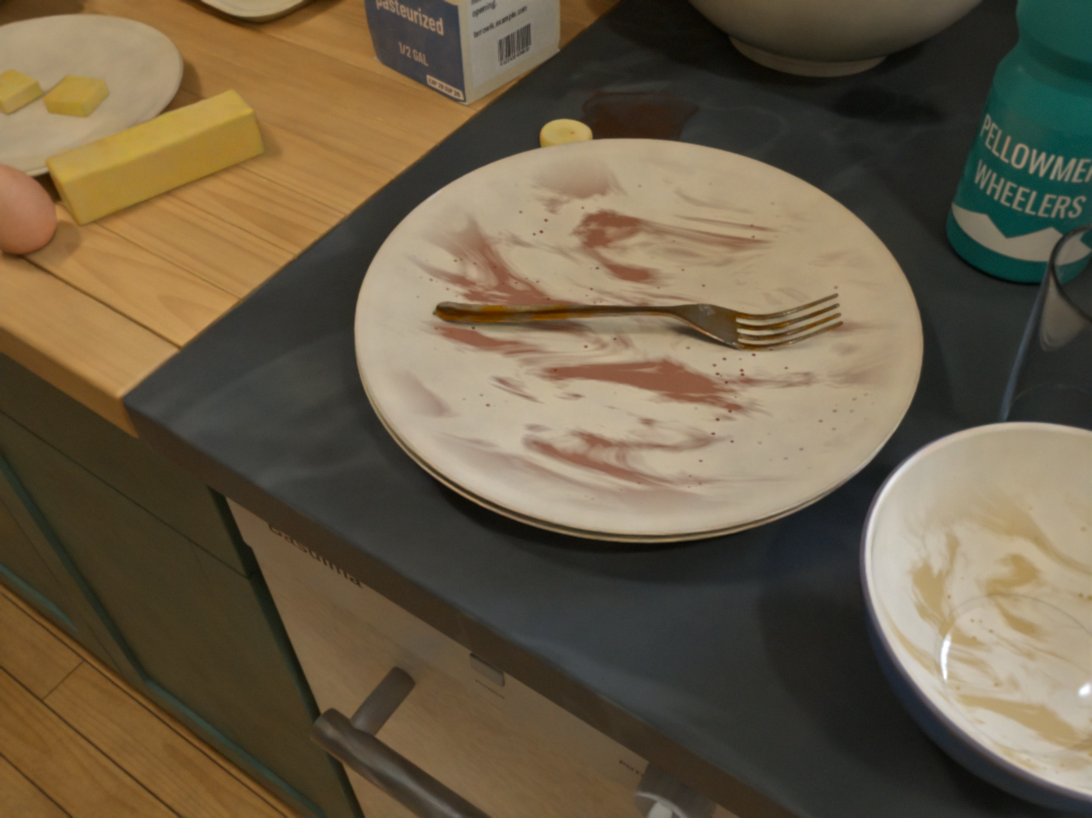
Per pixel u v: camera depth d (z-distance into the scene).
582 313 0.501
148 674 1.205
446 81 0.662
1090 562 0.401
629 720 0.395
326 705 0.764
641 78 0.684
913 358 0.468
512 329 0.511
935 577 0.404
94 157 0.582
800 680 0.397
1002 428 0.390
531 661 0.413
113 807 1.279
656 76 0.685
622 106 0.662
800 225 0.544
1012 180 0.504
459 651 0.519
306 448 0.479
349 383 0.505
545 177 0.572
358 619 0.589
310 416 0.492
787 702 0.392
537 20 0.671
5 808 1.278
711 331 0.496
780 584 0.426
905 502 0.390
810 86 0.674
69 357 0.521
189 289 0.553
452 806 0.545
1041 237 0.517
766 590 0.424
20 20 0.758
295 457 0.475
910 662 0.379
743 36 0.644
